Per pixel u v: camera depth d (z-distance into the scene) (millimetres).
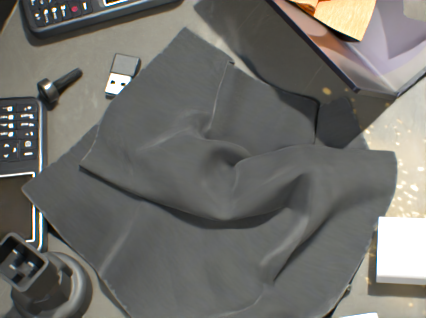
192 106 681
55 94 681
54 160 678
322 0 698
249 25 704
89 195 665
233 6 710
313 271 635
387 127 669
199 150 638
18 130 671
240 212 632
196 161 637
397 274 609
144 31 708
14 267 568
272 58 693
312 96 681
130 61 690
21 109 676
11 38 714
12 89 699
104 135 672
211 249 642
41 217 648
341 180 630
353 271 624
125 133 662
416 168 658
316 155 639
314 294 629
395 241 615
